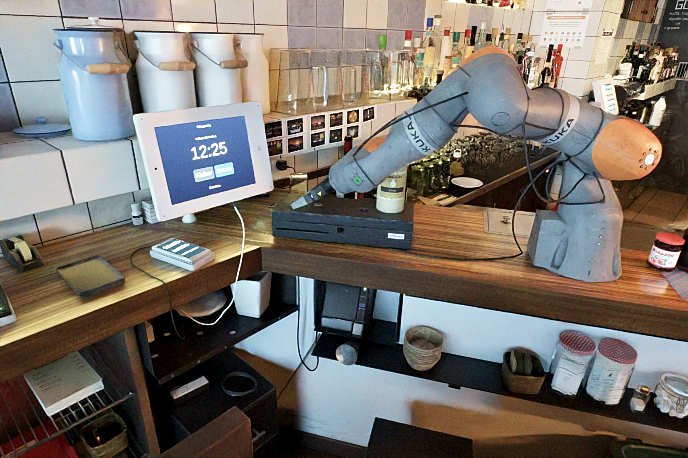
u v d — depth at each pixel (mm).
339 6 1771
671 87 4732
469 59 1057
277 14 1571
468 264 1323
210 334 1432
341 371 1678
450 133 1111
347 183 1243
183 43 1118
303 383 1757
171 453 557
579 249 1241
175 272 1240
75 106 985
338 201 1509
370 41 1964
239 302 1504
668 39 4835
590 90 3105
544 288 1206
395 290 1332
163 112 1010
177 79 1100
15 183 895
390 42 2065
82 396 1275
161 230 1497
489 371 1433
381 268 1315
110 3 1182
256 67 1323
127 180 1059
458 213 1704
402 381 1617
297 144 1425
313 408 1797
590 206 1216
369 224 1385
